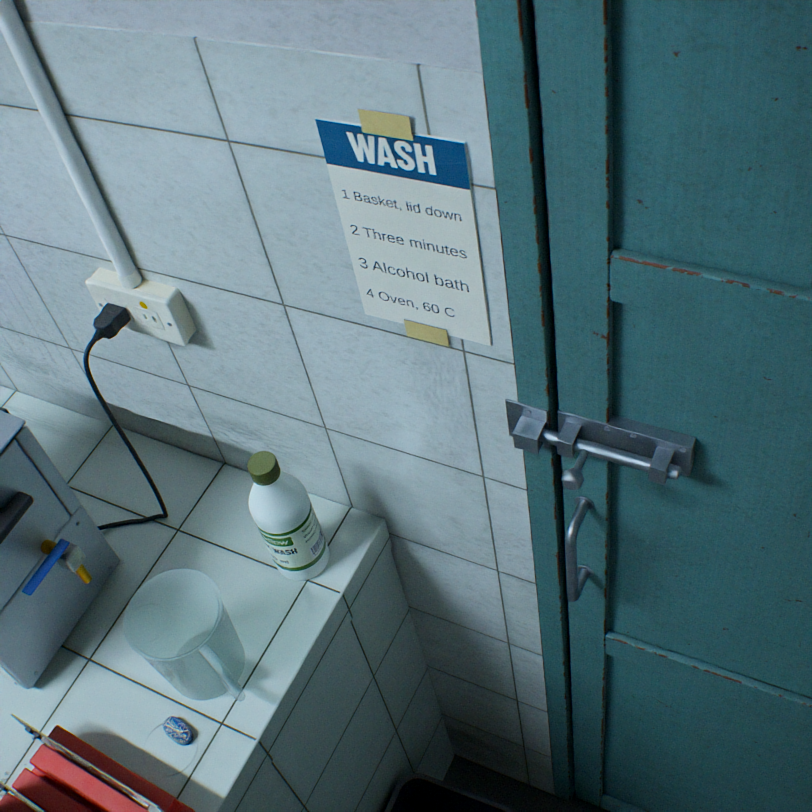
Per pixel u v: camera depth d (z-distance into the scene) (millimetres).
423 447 1088
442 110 718
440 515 1188
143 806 1051
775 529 940
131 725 1128
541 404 930
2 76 927
